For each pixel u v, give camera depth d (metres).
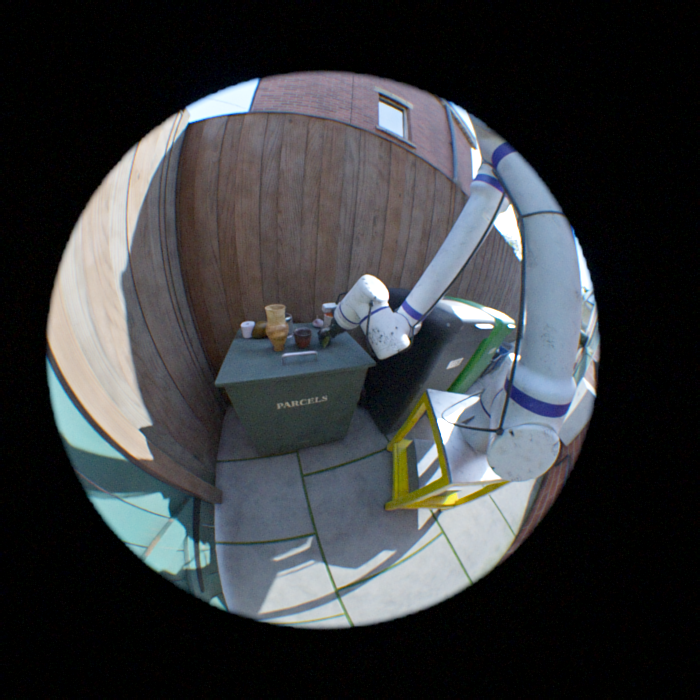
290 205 0.553
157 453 0.269
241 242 0.582
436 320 0.457
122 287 0.232
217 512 0.454
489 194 0.139
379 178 0.550
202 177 0.354
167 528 0.155
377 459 0.784
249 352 0.564
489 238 0.895
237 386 0.459
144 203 0.206
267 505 0.543
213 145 0.270
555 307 0.077
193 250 0.527
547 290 0.084
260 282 0.706
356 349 0.633
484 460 0.277
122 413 0.190
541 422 0.097
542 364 0.109
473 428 0.219
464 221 0.221
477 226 0.203
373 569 0.287
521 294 0.120
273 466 0.723
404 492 0.509
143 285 0.320
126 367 0.257
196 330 0.718
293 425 0.656
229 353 0.548
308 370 0.496
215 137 0.244
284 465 0.736
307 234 0.651
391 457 0.790
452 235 0.261
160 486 0.235
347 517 0.519
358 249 0.748
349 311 0.442
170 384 0.470
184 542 0.176
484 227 0.196
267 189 0.488
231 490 0.569
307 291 0.806
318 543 0.412
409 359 0.630
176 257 0.483
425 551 0.310
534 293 0.110
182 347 0.586
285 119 0.276
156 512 0.165
